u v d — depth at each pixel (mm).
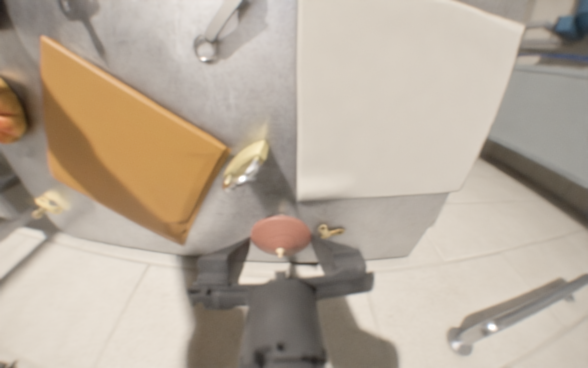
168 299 256
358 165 223
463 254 366
